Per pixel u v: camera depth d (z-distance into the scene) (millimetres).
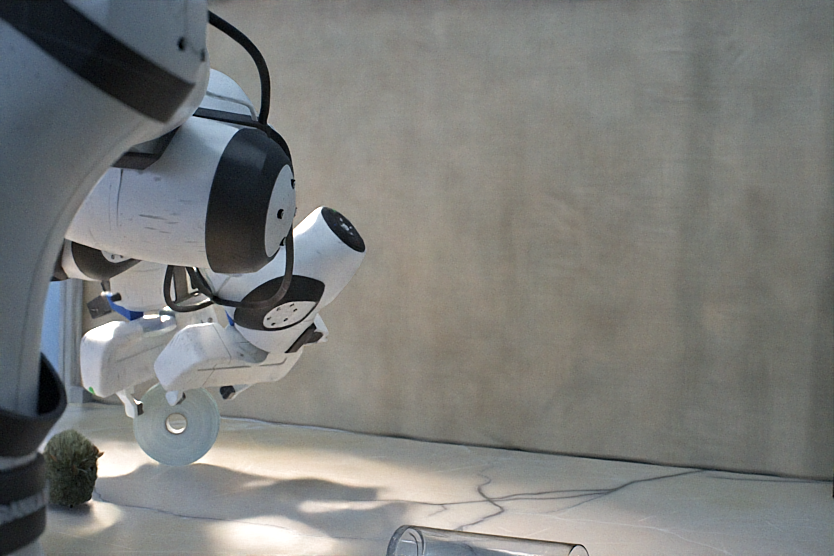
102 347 1269
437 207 1639
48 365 498
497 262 1602
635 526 1122
